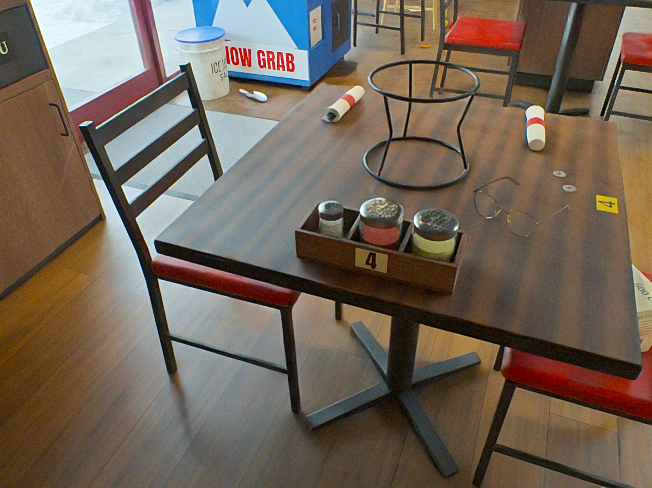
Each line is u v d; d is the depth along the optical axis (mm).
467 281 768
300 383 1523
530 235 852
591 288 749
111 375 1561
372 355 1549
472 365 1533
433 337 1652
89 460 1343
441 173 1016
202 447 1367
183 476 1304
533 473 1288
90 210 2122
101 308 1790
